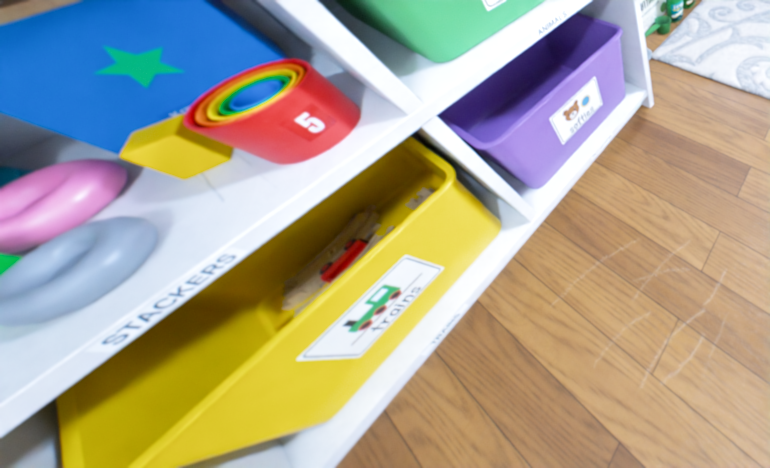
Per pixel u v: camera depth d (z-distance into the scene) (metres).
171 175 0.265
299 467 0.367
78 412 0.269
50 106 0.241
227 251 0.230
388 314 0.397
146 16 0.258
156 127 0.259
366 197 0.565
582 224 0.608
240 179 0.268
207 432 0.278
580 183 0.669
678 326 0.488
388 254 0.363
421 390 0.459
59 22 0.231
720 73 0.853
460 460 0.408
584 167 0.628
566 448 0.409
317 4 0.224
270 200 0.252
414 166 0.619
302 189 0.257
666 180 0.659
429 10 0.312
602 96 0.634
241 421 0.298
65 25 0.233
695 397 0.432
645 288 0.526
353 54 0.252
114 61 0.255
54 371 0.186
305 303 0.449
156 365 0.335
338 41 0.241
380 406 0.407
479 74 0.352
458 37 0.350
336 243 0.518
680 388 0.439
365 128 0.298
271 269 0.485
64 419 0.265
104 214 0.255
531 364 0.469
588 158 0.629
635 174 0.674
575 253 0.573
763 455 0.392
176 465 0.269
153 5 0.259
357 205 0.557
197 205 0.254
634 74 0.727
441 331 0.452
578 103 0.569
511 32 0.392
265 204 0.250
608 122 0.688
